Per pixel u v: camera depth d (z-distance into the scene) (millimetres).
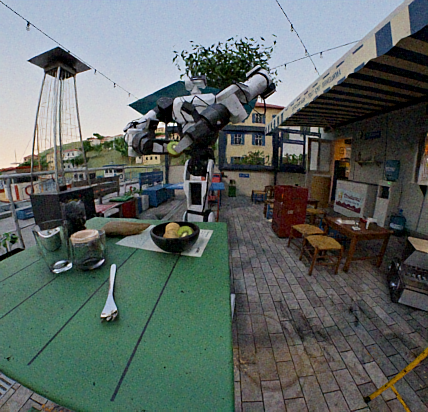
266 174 5752
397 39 633
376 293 1080
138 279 351
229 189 5618
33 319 189
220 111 502
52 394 105
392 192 2272
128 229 567
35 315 198
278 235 2385
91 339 188
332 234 2458
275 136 5336
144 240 555
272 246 2135
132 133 651
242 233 2582
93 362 155
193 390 142
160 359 179
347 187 3333
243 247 2123
